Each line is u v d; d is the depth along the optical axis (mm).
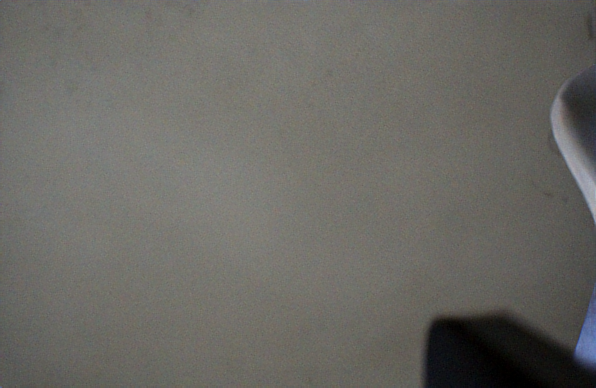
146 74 345
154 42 339
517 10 386
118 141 354
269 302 421
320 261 419
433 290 452
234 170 379
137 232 378
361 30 367
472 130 410
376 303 444
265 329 429
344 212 409
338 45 367
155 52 341
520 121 417
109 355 407
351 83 378
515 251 458
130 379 419
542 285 480
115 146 355
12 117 333
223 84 358
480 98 403
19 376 396
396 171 407
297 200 397
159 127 358
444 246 439
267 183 388
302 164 389
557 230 462
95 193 362
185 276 398
